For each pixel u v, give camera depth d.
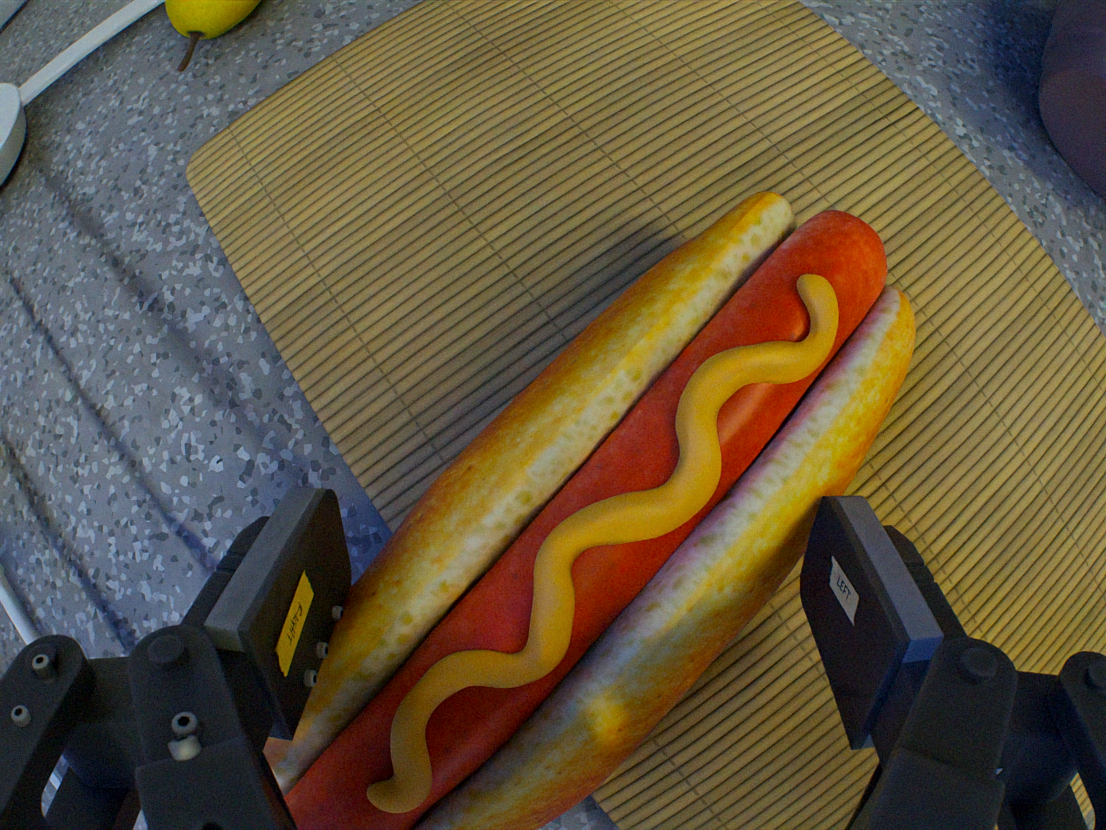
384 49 0.173
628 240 0.156
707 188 0.158
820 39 0.167
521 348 0.153
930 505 0.140
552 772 0.096
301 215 0.163
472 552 0.101
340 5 0.183
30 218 0.177
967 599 0.135
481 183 0.162
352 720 0.102
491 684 0.092
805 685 0.135
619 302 0.118
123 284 0.168
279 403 0.157
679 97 0.164
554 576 0.093
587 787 0.104
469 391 0.152
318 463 0.154
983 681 0.063
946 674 0.065
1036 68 0.167
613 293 0.154
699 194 0.158
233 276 0.165
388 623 0.099
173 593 0.149
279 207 0.164
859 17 0.172
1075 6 0.120
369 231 0.161
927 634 0.073
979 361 0.146
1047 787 0.061
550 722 0.096
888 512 0.141
